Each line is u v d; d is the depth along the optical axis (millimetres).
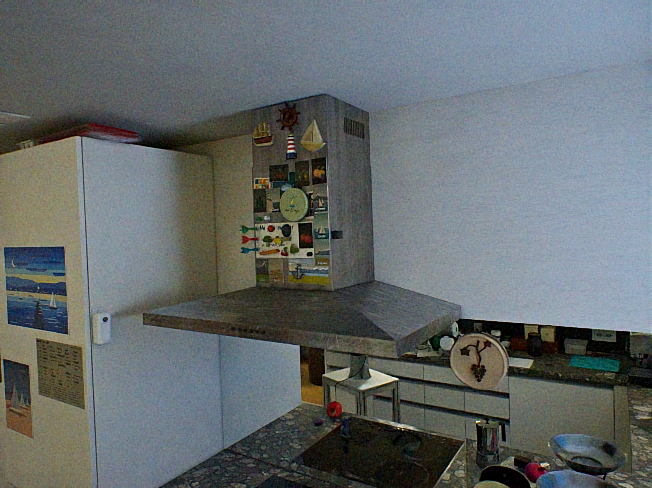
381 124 1550
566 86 1249
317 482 1725
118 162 1605
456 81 1275
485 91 1364
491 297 1378
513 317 1347
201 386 1911
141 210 1680
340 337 1084
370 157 1577
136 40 940
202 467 1864
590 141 1224
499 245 1360
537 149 1294
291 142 1403
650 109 1151
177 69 1112
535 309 1314
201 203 1924
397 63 1120
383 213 1559
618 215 1197
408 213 1511
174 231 1804
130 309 1636
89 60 1038
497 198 1358
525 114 1307
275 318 1242
